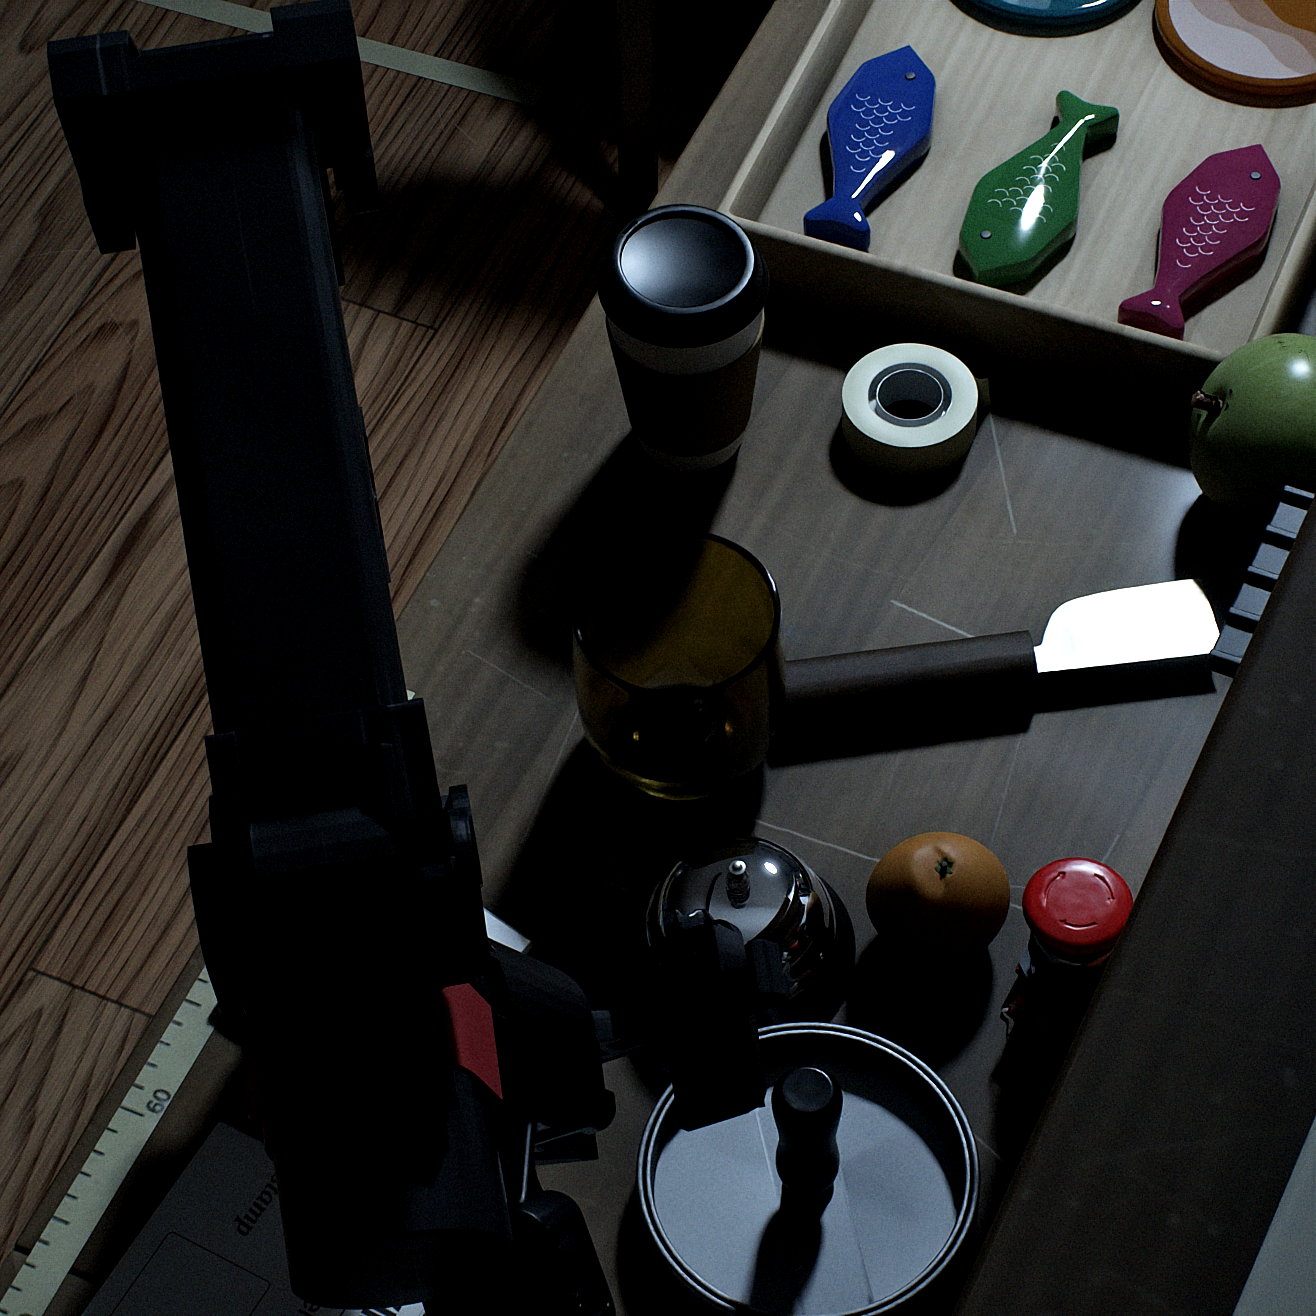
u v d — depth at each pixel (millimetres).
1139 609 1380
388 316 2692
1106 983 425
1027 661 1358
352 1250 946
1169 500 1426
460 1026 987
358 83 994
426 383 2652
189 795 2445
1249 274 1486
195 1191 1261
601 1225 1249
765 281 1372
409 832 980
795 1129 1186
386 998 966
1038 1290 402
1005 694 1364
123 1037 2335
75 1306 1238
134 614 2537
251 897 915
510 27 2867
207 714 2484
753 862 1280
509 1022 1026
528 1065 1038
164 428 2636
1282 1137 412
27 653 2520
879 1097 1265
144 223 970
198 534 946
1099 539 1416
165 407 960
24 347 2687
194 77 974
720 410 1402
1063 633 1375
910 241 1504
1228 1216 406
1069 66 1560
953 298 1451
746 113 1559
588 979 1307
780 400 1464
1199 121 1538
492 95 2823
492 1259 975
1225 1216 406
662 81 2826
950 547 1416
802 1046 1273
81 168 1015
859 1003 1297
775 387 1468
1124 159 1527
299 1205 960
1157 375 1439
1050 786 1349
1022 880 1325
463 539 1428
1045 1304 401
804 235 1508
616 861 1336
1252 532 1415
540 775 1360
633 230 1375
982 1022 1290
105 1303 1237
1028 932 1312
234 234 967
